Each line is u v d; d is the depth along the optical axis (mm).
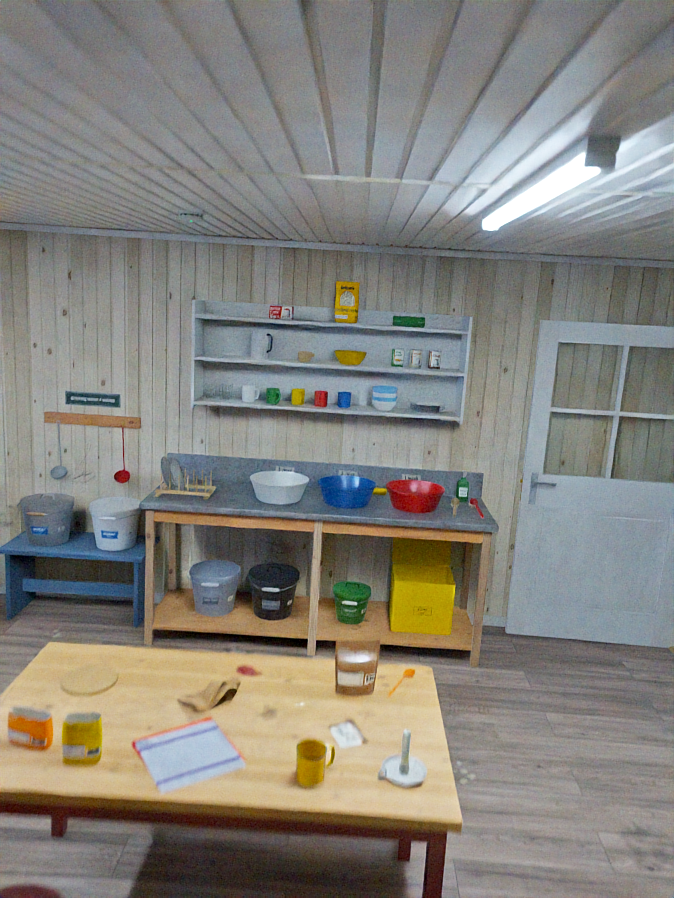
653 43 923
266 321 4104
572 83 1082
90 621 4437
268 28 931
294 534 4629
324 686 2441
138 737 2112
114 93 1290
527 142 1468
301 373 4409
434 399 4415
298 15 883
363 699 2377
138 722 2184
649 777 3272
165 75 1189
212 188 2419
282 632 4164
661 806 3088
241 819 1915
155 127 1534
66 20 954
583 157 1422
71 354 4450
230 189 2362
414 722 2265
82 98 1340
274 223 3446
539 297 4283
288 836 2777
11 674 3801
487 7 829
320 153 1692
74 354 4442
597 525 4412
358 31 922
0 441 4568
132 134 1620
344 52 1001
